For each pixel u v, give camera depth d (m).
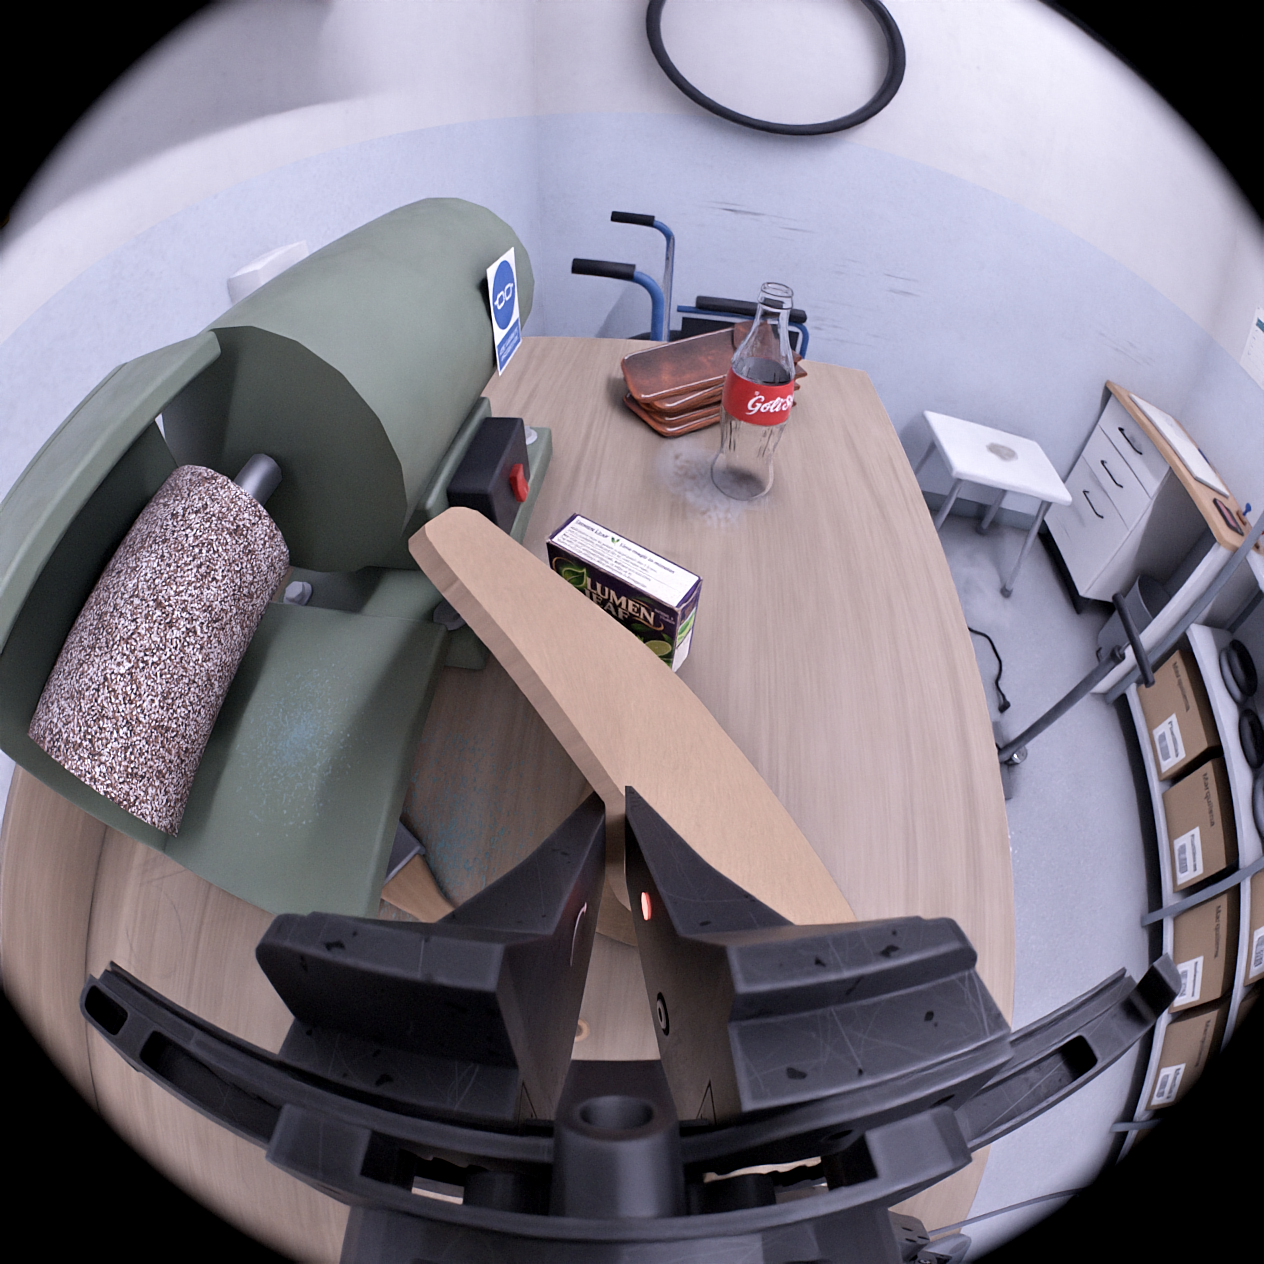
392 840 0.200
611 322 1.415
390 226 0.224
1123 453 1.167
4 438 0.124
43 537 0.073
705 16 0.638
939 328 1.251
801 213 1.075
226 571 0.148
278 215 0.337
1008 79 0.530
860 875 0.251
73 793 0.114
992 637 1.448
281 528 0.235
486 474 0.309
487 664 0.329
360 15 0.239
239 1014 0.173
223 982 0.184
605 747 0.110
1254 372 0.611
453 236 0.244
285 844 0.182
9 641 0.085
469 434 0.331
